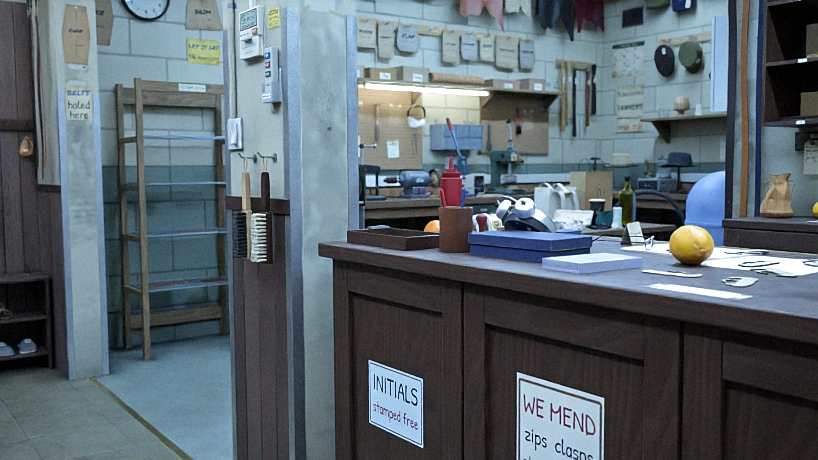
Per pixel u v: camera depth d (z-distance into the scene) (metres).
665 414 1.138
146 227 4.465
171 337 5.017
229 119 2.221
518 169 6.736
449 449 1.560
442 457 1.603
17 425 3.370
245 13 2.069
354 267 1.821
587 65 7.093
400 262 1.631
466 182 6.099
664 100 6.757
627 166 6.707
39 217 4.515
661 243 1.819
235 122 2.183
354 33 2.036
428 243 1.735
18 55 4.404
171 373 4.208
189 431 3.274
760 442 1.035
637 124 6.989
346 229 2.058
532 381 1.378
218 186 5.093
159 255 4.941
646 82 6.897
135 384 3.997
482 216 1.857
